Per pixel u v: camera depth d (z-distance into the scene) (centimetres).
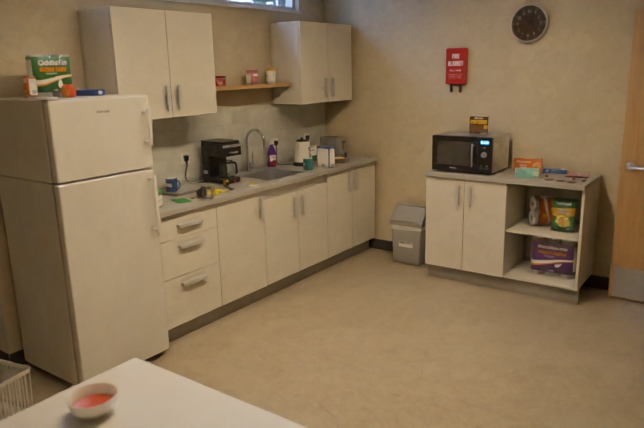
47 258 324.3
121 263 339.4
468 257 477.3
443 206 481.1
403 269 525.6
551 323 409.8
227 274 420.8
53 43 359.0
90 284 324.8
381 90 549.2
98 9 355.9
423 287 481.8
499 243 459.7
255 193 434.2
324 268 530.4
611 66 434.9
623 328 399.7
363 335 398.0
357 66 558.9
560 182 425.9
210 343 391.3
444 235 485.8
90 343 329.3
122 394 191.1
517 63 473.3
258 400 322.6
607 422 295.9
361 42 551.3
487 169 457.0
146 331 359.8
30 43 347.9
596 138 450.6
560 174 456.4
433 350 374.8
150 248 354.7
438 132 524.6
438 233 488.6
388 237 577.2
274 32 507.0
